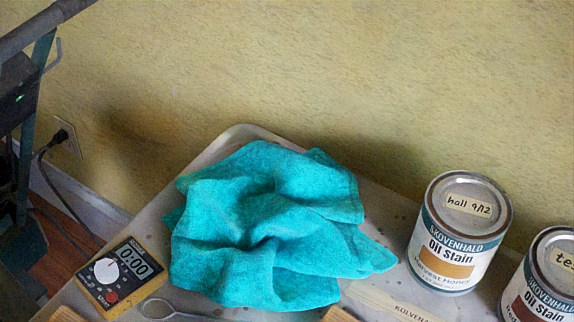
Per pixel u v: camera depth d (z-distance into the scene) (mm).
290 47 855
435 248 700
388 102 816
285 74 894
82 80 1241
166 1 940
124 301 702
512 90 692
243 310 726
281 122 966
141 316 713
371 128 864
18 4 1206
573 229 676
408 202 853
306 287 735
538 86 667
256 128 944
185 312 716
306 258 744
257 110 981
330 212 793
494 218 687
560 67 635
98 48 1132
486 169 789
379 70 791
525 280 655
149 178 1334
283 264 752
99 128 1326
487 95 717
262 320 718
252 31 877
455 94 744
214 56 958
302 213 745
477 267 706
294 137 971
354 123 877
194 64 999
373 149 888
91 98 1265
